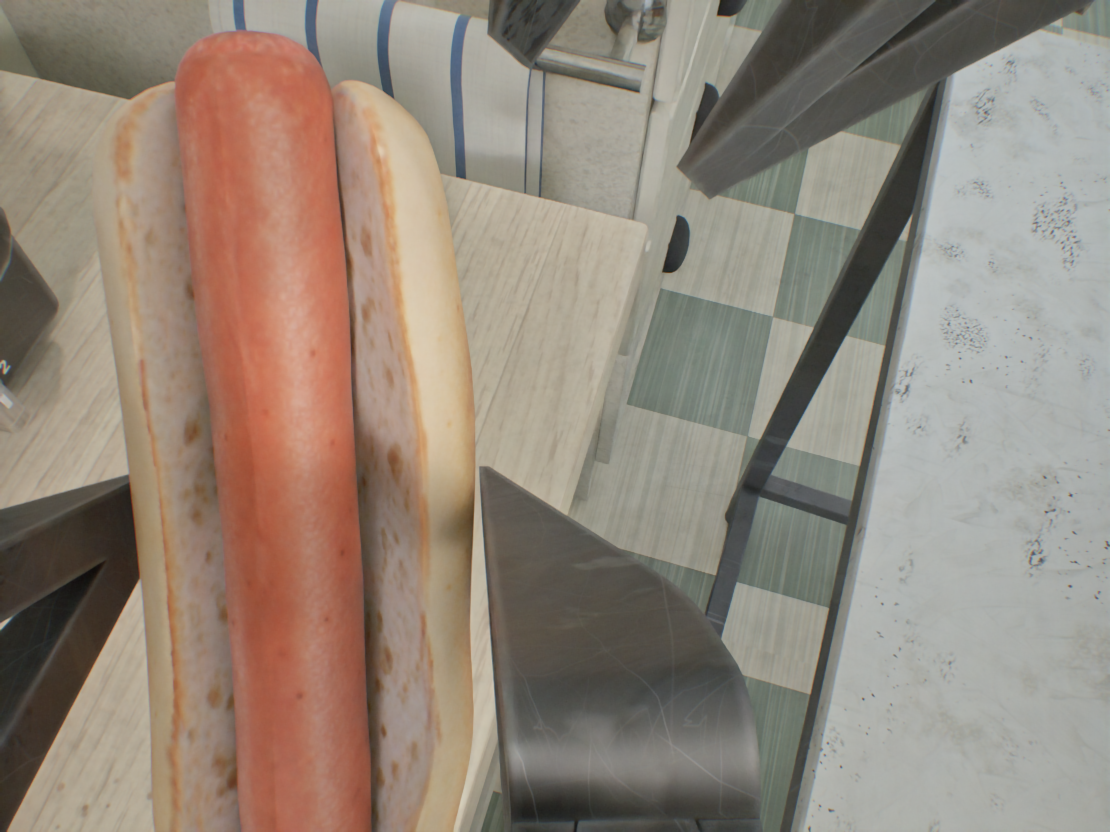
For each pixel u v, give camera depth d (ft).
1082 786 1.218
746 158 0.366
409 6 1.955
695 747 0.229
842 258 5.106
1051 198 1.733
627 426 4.545
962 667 1.292
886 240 2.518
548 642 0.261
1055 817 1.198
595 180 2.533
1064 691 1.280
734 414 4.598
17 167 1.275
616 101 2.279
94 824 0.875
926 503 1.414
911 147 2.239
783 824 1.296
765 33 0.327
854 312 2.803
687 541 4.262
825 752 1.231
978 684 1.281
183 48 2.543
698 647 0.254
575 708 0.232
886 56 0.345
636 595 0.293
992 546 1.383
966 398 1.509
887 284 5.028
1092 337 1.578
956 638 1.312
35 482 1.046
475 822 3.101
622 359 3.332
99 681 0.941
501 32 0.403
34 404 1.095
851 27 0.307
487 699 0.947
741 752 0.229
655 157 2.443
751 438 4.535
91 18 2.541
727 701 0.233
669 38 2.119
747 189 5.329
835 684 1.275
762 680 3.962
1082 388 1.527
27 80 1.359
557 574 0.314
